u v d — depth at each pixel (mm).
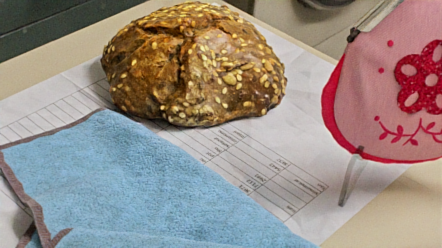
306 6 1610
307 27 1653
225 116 454
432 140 398
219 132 450
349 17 1787
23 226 377
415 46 373
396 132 391
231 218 373
